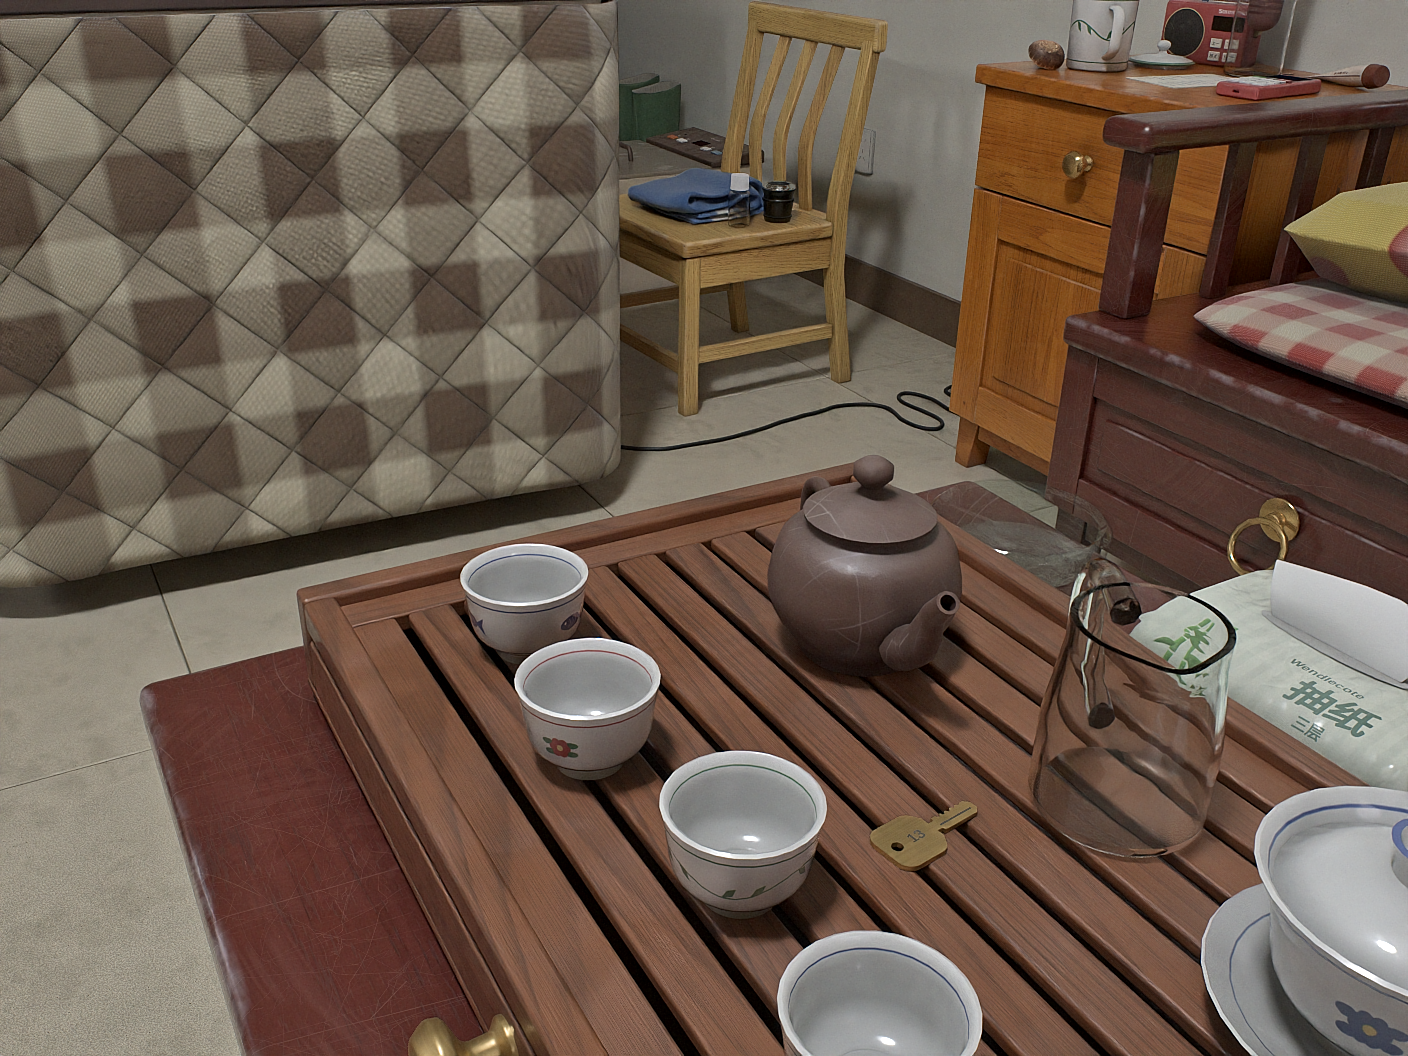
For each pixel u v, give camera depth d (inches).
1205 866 18.66
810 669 23.10
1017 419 72.46
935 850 18.72
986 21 89.48
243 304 58.31
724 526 28.12
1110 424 52.37
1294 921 14.14
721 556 27.29
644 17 132.16
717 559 26.76
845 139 83.91
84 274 54.57
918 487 76.25
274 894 20.90
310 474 63.10
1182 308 53.60
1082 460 54.15
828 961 15.11
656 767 23.19
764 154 117.83
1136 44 78.71
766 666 23.16
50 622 60.80
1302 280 57.80
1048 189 66.63
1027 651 23.79
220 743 24.47
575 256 64.58
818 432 83.53
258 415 60.69
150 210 54.78
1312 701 22.29
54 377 55.57
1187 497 49.64
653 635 24.03
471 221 61.90
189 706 25.52
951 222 97.15
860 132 83.72
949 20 92.70
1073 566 31.49
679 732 21.33
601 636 23.96
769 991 16.42
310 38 55.16
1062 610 24.64
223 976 19.58
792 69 111.11
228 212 56.40
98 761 51.49
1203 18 69.20
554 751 19.47
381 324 61.91
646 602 28.23
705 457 79.58
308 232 58.50
